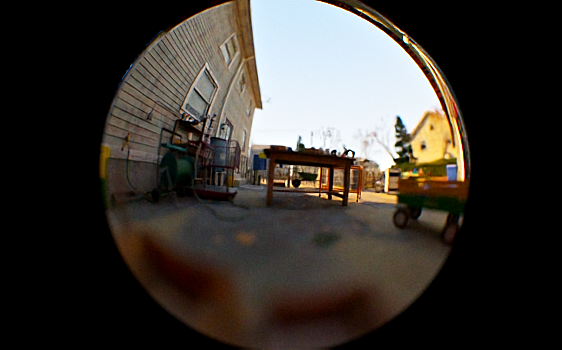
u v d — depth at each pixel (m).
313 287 0.271
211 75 1.867
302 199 2.100
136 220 0.237
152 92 0.544
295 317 0.119
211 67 1.727
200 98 1.987
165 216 0.537
